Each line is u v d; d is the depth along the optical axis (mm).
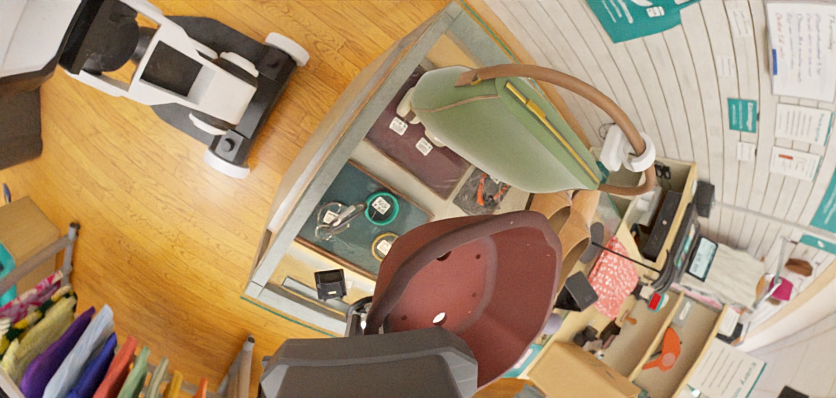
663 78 867
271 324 1279
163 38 336
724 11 406
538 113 251
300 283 405
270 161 1160
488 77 235
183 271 1068
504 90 241
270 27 1047
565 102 1599
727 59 517
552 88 1563
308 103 1176
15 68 73
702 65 642
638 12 689
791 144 390
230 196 1116
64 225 742
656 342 672
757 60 396
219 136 891
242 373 998
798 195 421
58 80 628
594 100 170
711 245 960
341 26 1159
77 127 736
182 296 1076
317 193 368
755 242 880
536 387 2405
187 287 1084
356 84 800
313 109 1189
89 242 827
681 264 1024
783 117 384
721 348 458
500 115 265
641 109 1132
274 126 1140
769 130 486
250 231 1174
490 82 241
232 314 1191
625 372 778
